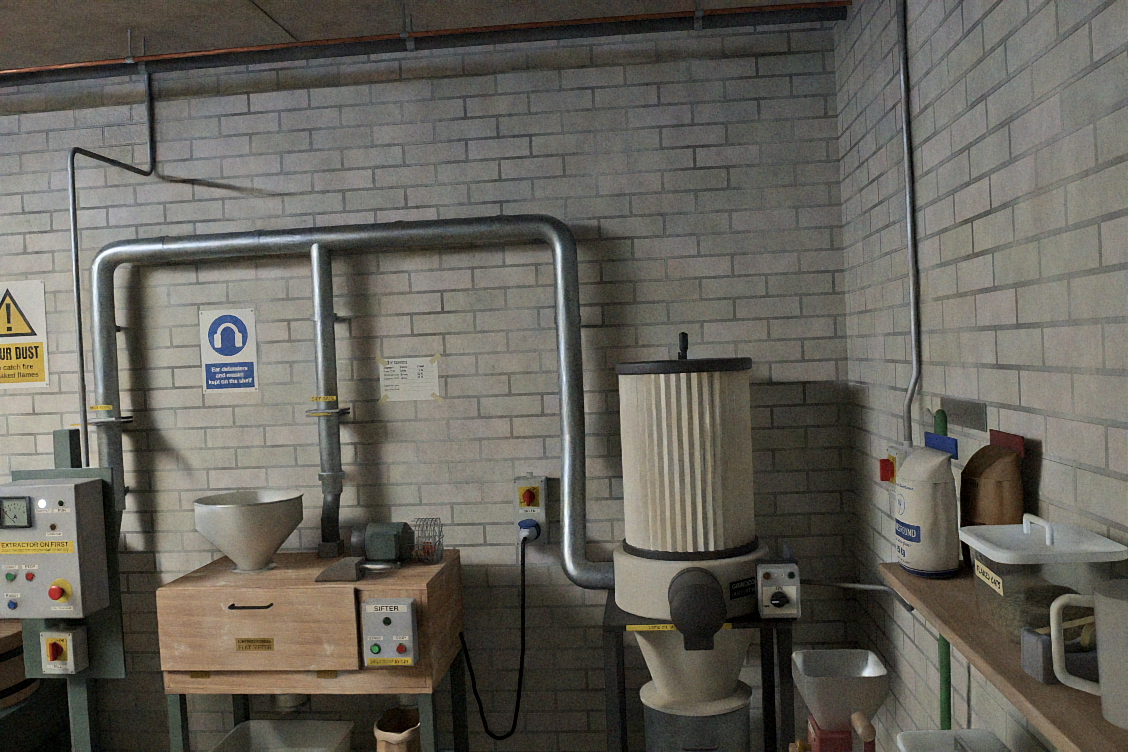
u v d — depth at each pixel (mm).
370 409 3430
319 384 3303
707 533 2808
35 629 2976
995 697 1925
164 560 3518
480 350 3388
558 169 3345
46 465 3551
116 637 2951
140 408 3510
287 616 2853
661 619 2799
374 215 3410
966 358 2034
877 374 2850
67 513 2796
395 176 3399
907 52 2366
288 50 3096
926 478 1679
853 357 3178
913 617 2544
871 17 2709
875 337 2855
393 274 3409
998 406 1855
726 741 2862
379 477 3434
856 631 3294
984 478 1678
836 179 3260
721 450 2814
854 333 3147
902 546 1731
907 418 2374
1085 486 1485
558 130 3342
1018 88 1678
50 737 3224
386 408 3425
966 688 2111
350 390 3435
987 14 1807
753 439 3309
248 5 2911
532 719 3407
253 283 3457
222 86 3449
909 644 2594
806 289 3279
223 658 2876
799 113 3265
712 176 3298
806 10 2944
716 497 2812
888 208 2632
